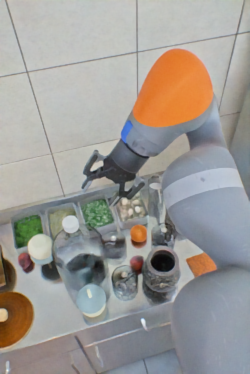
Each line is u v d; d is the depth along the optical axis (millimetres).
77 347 1175
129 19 831
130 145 657
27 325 1013
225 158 535
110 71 927
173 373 1705
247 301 449
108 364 1523
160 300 1060
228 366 437
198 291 469
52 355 1162
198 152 540
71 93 944
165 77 568
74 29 811
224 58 1003
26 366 1174
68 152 1114
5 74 847
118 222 1254
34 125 992
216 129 643
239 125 1170
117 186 1286
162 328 1309
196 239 541
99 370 1566
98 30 830
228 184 513
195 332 442
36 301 1071
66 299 1072
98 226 1206
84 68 897
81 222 1259
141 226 1180
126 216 1237
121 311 1042
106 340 1212
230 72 1051
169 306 1117
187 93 563
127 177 730
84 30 820
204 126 659
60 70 882
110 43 864
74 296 1077
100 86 954
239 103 1168
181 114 589
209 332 434
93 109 1009
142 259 1109
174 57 566
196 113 595
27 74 866
